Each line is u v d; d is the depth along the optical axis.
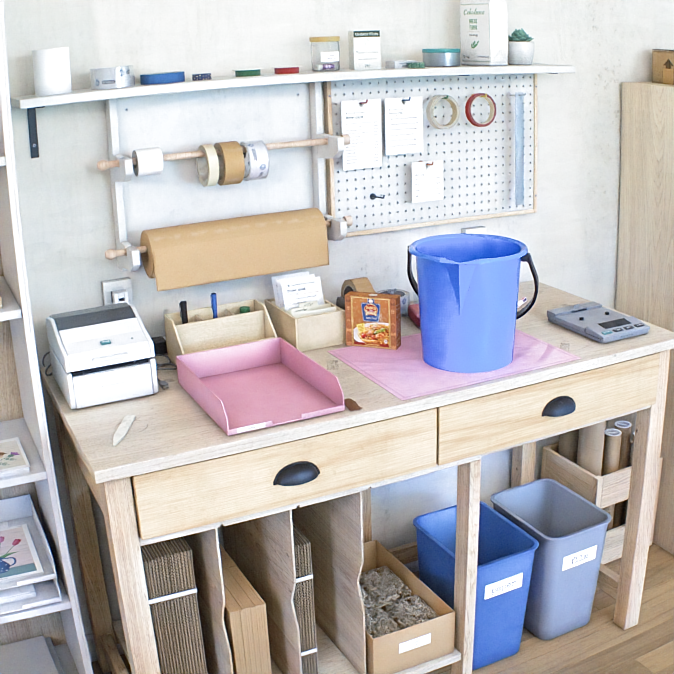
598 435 2.862
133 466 1.740
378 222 2.569
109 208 2.249
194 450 1.791
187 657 2.072
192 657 2.078
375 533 2.882
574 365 2.171
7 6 2.001
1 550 2.156
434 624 2.273
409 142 2.493
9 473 1.958
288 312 2.347
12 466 1.977
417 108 2.475
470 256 2.277
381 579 2.554
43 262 2.210
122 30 2.141
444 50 2.374
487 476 3.025
